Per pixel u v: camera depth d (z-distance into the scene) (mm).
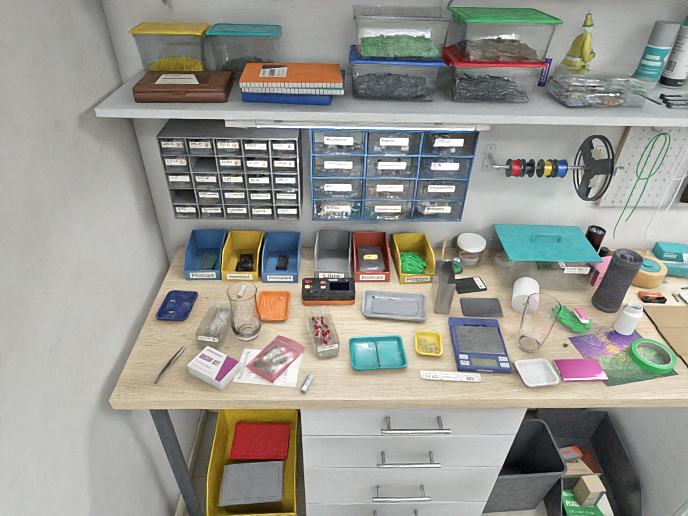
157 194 1388
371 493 1367
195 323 1219
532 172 1242
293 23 1116
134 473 1281
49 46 882
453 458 1259
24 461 817
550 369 1104
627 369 1129
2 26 755
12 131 781
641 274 1359
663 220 1485
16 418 795
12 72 780
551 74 1202
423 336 1197
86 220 1020
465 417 1145
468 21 905
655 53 1085
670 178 1369
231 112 942
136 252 1285
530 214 1460
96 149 1061
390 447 1219
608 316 1280
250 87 933
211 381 1049
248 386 1062
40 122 856
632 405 1076
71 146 959
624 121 972
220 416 1792
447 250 1514
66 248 943
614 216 1472
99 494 1086
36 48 843
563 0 1099
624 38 1153
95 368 1063
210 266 1399
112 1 1080
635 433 1723
